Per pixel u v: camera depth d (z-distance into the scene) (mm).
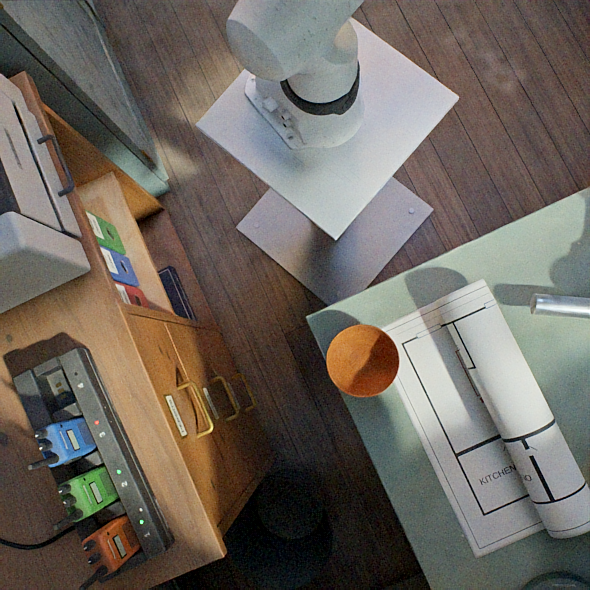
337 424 1677
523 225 933
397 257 1711
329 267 1714
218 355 1519
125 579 838
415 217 1706
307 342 1710
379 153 955
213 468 1035
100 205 1340
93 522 789
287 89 842
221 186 1785
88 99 1176
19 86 938
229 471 1125
